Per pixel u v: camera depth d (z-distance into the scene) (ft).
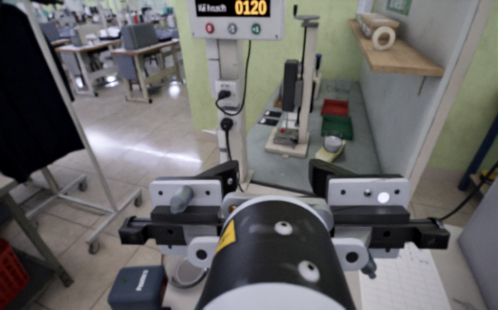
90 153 4.766
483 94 5.656
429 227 0.375
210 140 9.100
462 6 1.690
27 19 4.679
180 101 12.696
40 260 4.588
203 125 8.871
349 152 3.527
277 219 0.281
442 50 1.917
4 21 4.296
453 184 6.868
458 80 1.837
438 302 1.797
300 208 0.316
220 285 0.218
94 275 4.814
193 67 7.798
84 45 13.173
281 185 2.955
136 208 6.324
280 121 4.424
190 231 0.400
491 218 1.846
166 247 0.475
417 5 2.630
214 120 8.597
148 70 18.250
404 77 2.747
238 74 2.273
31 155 5.090
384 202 0.406
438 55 1.975
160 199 0.442
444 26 1.934
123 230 0.410
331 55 6.310
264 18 1.795
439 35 2.004
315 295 0.192
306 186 2.924
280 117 4.567
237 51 2.167
